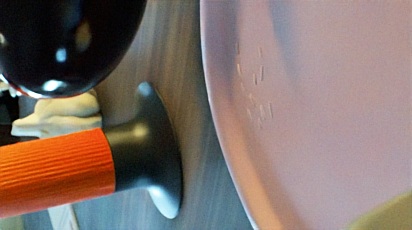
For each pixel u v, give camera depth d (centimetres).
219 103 23.6
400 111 16.3
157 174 50.7
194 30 43.7
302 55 19.4
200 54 43.5
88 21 36.9
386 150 16.9
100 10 37.0
